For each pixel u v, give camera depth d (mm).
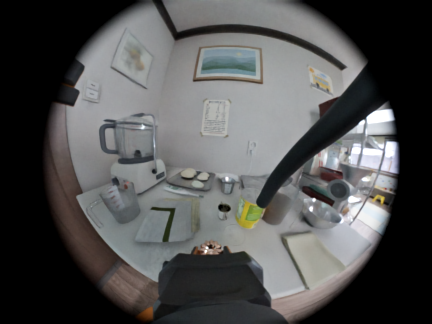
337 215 111
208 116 555
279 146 550
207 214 227
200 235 156
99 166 208
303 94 422
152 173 305
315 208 191
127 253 68
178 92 528
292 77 400
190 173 466
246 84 472
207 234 161
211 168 642
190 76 488
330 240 86
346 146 350
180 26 268
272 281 59
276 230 165
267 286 54
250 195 194
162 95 541
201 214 224
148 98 431
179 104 551
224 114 542
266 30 269
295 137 517
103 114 191
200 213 228
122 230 103
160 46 305
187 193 307
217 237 155
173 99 545
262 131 542
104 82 140
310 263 62
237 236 159
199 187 367
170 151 647
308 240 108
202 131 584
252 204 163
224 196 333
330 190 156
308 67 337
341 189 121
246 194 199
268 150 567
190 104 546
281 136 532
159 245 109
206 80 488
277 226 177
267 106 495
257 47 352
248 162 603
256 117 524
